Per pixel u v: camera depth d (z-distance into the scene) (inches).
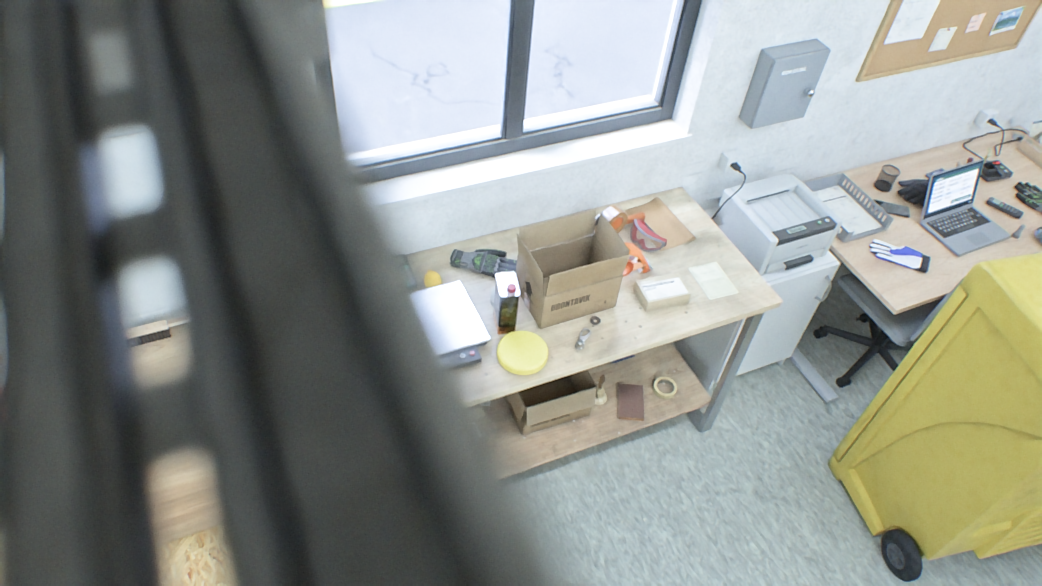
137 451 4.95
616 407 128.68
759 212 124.45
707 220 121.47
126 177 78.16
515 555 2.46
